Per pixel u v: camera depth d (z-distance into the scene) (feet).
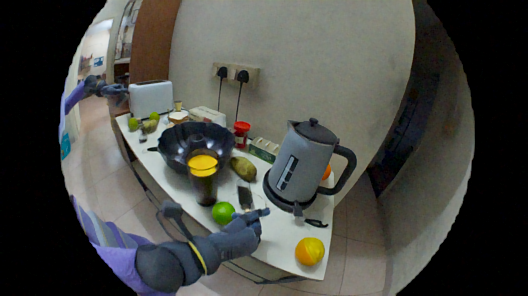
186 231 0.427
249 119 2.071
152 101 1.799
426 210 1.634
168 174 1.088
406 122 6.931
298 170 0.963
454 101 1.208
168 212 0.386
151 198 2.518
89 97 6.548
